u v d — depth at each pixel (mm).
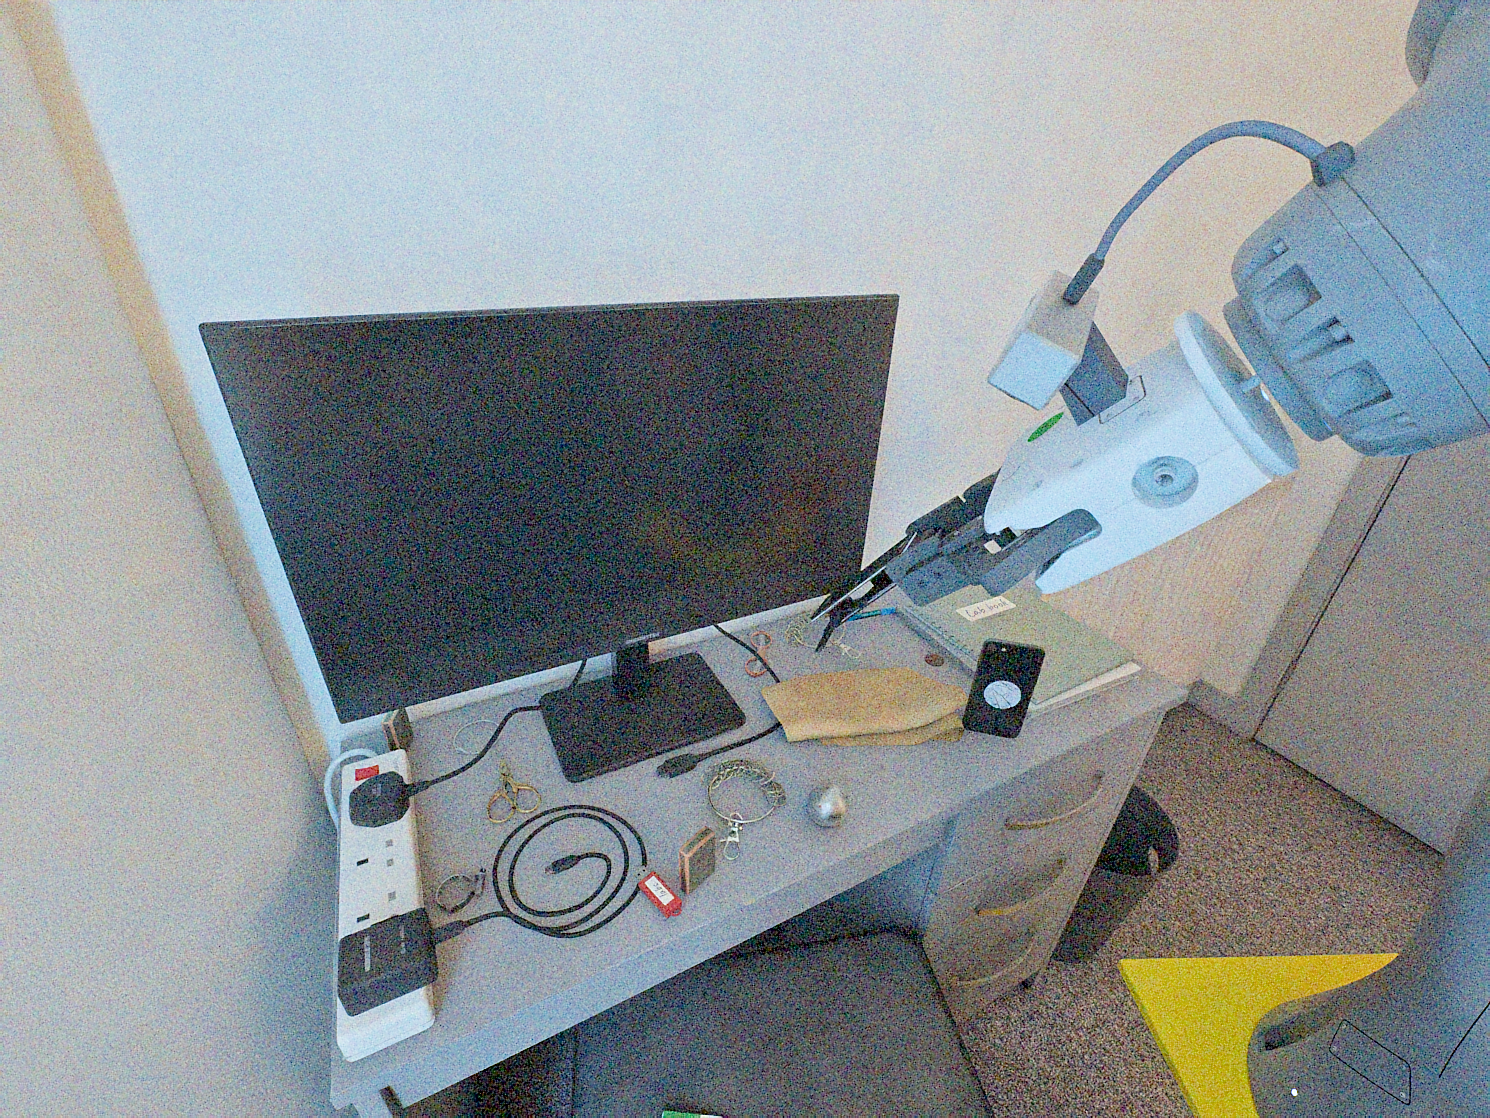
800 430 687
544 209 616
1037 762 741
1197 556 1392
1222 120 974
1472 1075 402
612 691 813
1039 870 938
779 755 741
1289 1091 510
